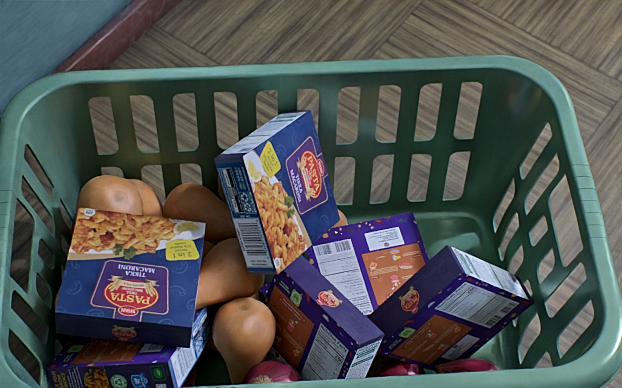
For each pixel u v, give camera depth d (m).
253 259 1.112
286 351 1.148
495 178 1.266
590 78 1.449
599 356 0.970
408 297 1.094
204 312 1.141
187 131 1.387
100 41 1.395
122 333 1.049
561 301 1.267
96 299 1.042
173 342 1.057
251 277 1.137
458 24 1.496
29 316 1.241
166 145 1.205
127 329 1.043
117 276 1.062
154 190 1.338
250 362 1.125
